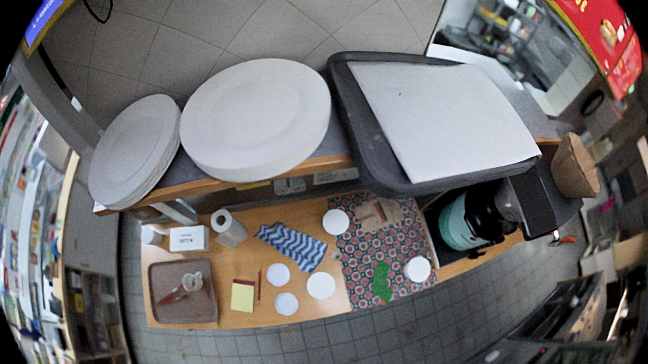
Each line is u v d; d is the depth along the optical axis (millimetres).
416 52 420
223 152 284
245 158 279
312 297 908
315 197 1087
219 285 889
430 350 1525
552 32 1812
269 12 283
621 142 876
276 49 364
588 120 717
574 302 990
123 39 195
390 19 333
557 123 791
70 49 112
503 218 669
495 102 383
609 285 1137
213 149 285
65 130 220
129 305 1414
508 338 1400
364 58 404
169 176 316
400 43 394
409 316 1659
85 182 1168
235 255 953
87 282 1056
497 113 373
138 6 158
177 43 271
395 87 374
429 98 371
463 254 999
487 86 402
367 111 341
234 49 335
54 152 788
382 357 1503
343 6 299
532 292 1726
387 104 351
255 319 845
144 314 1417
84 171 1154
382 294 914
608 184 1486
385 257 998
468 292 1750
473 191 765
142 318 1394
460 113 364
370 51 401
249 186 855
